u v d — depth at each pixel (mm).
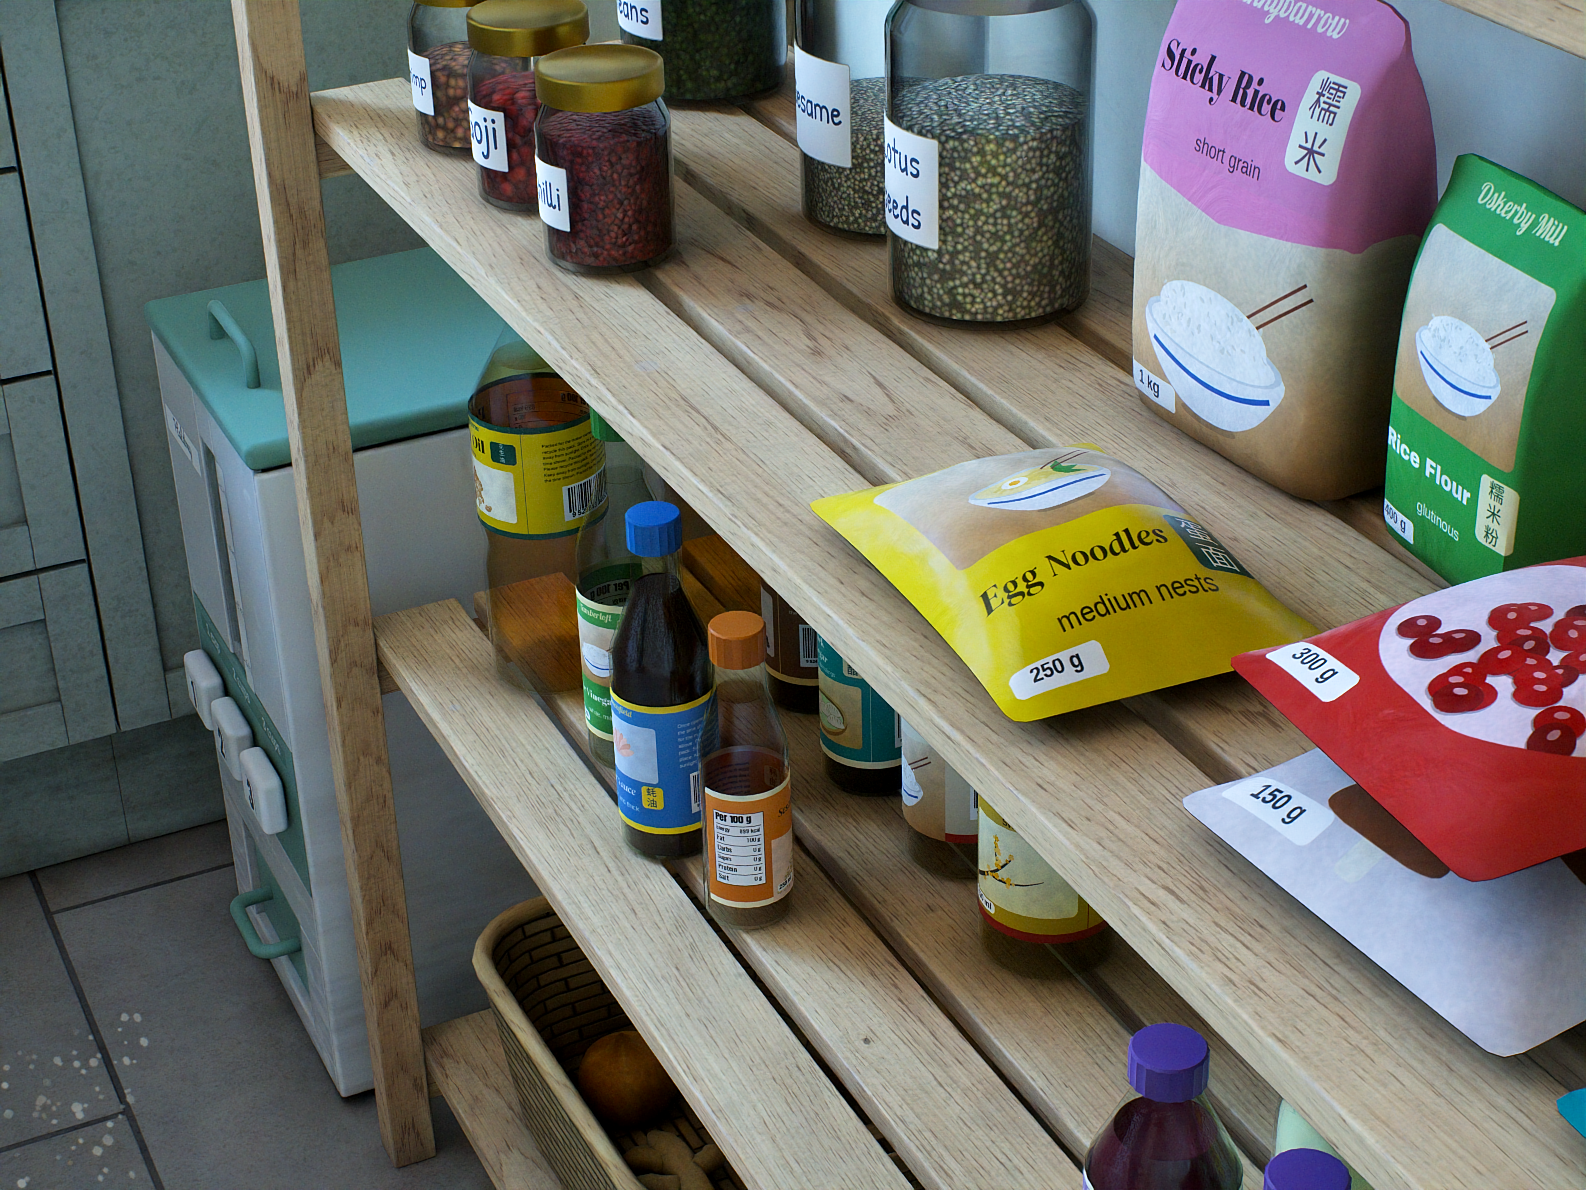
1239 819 927
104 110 2117
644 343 1343
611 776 1710
